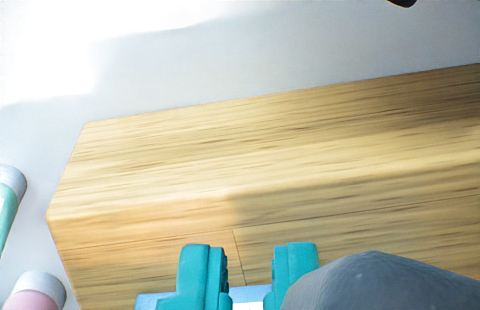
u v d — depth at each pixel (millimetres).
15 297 481
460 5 407
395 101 400
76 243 378
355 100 409
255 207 364
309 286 54
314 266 198
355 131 382
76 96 442
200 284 192
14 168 464
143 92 439
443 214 362
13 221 442
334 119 396
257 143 390
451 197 357
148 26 420
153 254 379
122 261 382
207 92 437
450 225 364
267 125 404
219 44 424
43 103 445
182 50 426
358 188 357
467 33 414
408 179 353
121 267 384
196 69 431
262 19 416
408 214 362
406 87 410
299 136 388
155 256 379
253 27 418
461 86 400
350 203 361
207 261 201
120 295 392
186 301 186
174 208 366
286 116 408
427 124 375
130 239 375
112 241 376
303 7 412
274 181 360
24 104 445
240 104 429
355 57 424
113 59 430
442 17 411
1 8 418
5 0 416
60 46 427
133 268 384
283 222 367
